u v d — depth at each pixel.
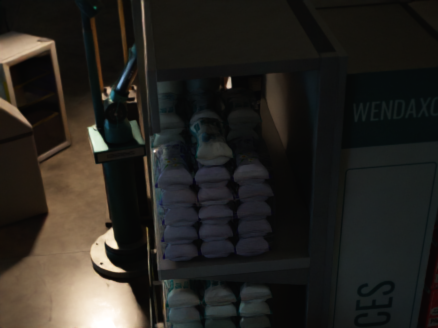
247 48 1.674
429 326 2.225
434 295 2.153
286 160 2.371
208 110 1.939
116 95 3.808
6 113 4.393
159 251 1.990
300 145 2.153
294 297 2.484
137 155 3.963
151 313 2.450
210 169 1.786
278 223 2.073
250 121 1.937
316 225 1.871
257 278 1.963
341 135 1.728
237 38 1.731
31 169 4.663
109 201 4.197
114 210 4.194
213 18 1.860
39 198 4.798
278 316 2.407
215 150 1.756
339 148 1.748
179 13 1.905
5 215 4.736
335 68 1.626
